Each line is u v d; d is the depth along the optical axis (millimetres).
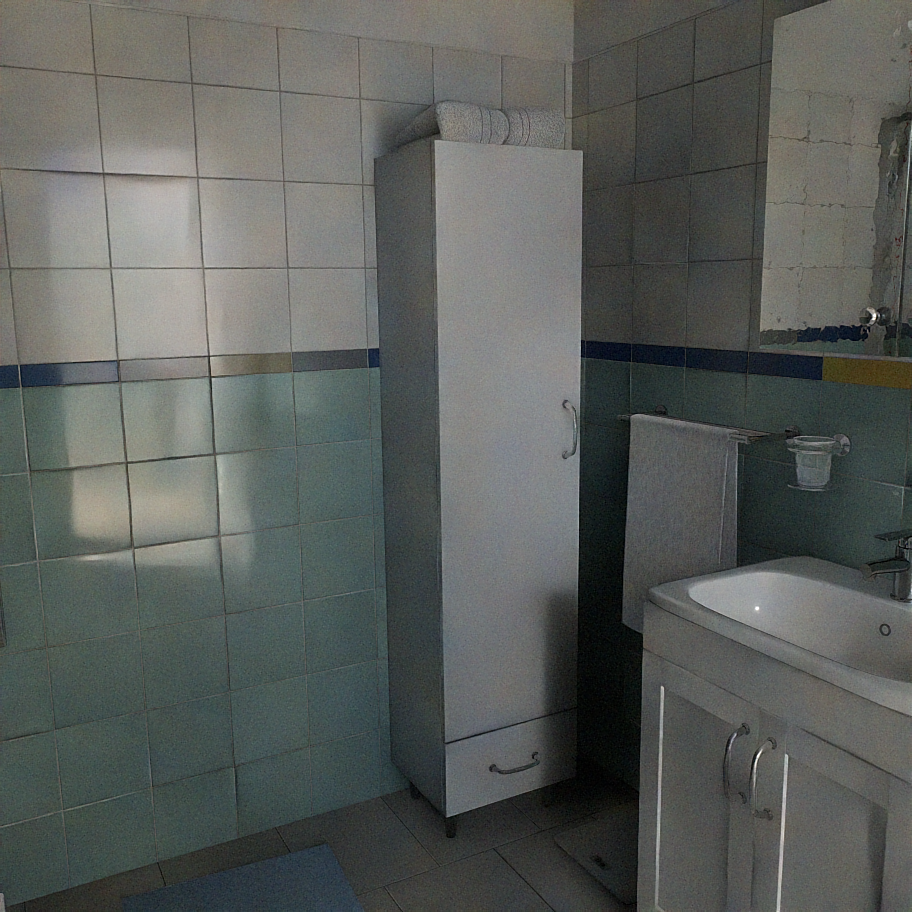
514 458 2209
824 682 1395
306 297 2242
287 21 2130
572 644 2381
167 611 2194
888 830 1319
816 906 1463
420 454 2197
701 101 2096
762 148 1954
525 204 2118
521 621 2292
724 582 1802
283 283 2209
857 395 1806
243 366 2193
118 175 1999
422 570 2251
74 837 2168
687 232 2177
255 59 2100
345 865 2255
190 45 2030
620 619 2554
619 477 2496
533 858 2271
